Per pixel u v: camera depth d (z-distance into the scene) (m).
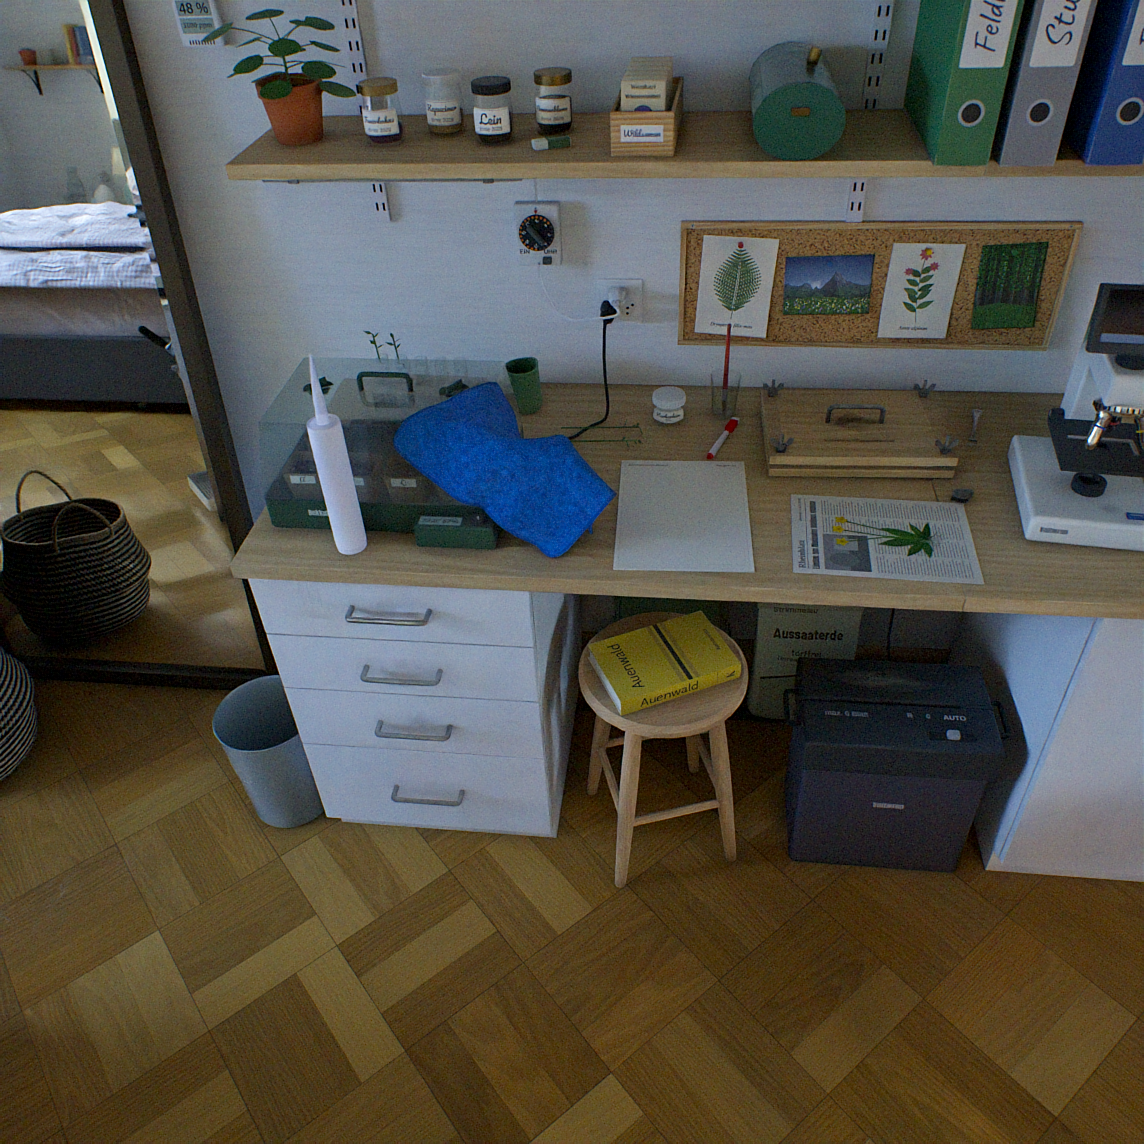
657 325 1.816
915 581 1.411
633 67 1.403
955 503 1.551
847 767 1.717
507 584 1.466
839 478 1.620
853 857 1.893
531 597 1.538
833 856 1.899
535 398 1.806
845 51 1.493
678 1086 1.609
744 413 1.793
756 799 2.046
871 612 2.196
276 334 1.921
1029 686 1.690
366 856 1.977
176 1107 1.616
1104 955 1.752
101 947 1.845
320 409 1.369
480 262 1.777
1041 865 1.787
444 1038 1.686
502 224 1.728
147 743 2.236
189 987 1.776
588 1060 1.647
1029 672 1.693
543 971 1.772
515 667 1.616
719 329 1.785
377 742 1.784
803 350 1.813
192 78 1.631
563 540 1.472
